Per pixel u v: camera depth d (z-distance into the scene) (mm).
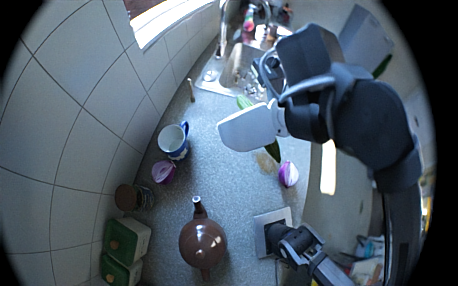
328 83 60
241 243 360
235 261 344
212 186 405
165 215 380
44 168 88
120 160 313
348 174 1323
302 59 80
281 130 183
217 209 387
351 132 58
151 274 324
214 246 260
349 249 1009
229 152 432
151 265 333
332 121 78
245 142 171
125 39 169
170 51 342
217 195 398
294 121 127
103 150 240
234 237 365
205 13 391
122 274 228
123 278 223
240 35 651
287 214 369
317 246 190
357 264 386
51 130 94
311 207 1231
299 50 78
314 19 782
